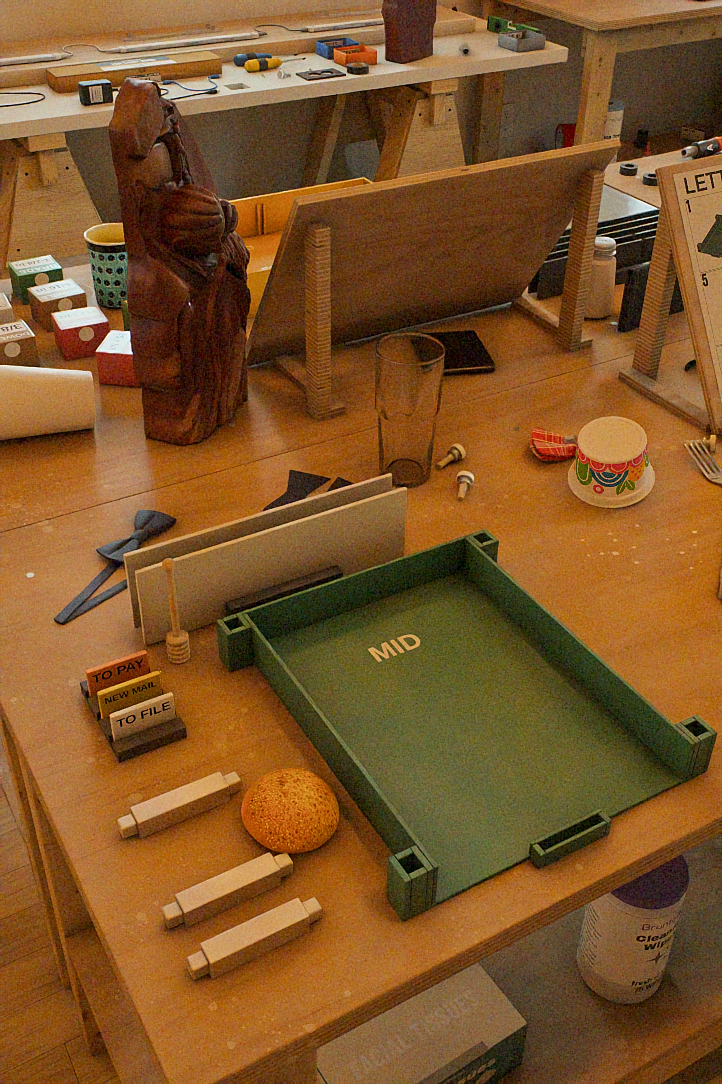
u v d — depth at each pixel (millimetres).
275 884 821
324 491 1249
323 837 842
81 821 870
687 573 1135
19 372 1289
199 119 3468
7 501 1225
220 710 969
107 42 3064
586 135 3461
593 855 850
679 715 972
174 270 1213
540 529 1195
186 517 1204
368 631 1050
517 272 1581
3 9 3042
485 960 1427
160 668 1012
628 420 1229
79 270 1740
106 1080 1586
